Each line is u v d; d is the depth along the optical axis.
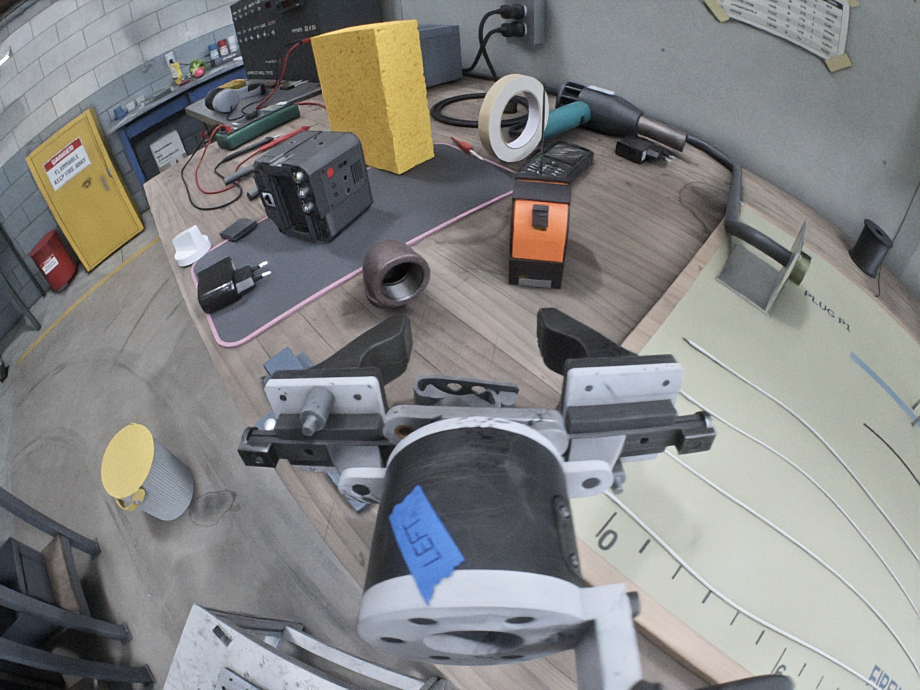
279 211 0.381
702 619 0.152
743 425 0.219
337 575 0.986
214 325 0.331
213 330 0.328
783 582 0.151
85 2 1.039
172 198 0.543
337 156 0.339
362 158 0.369
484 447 0.100
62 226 1.777
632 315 0.308
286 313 0.332
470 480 0.091
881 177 0.286
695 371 0.249
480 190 0.432
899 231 0.296
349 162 0.356
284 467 0.247
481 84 0.740
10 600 0.369
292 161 0.323
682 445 0.126
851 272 0.336
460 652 0.087
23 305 1.650
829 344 0.250
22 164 1.442
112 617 0.814
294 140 0.359
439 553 0.076
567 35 0.572
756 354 0.253
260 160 0.338
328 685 0.455
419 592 0.070
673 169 0.471
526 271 0.322
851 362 0.236
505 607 0.065
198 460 1.219
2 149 1.203
